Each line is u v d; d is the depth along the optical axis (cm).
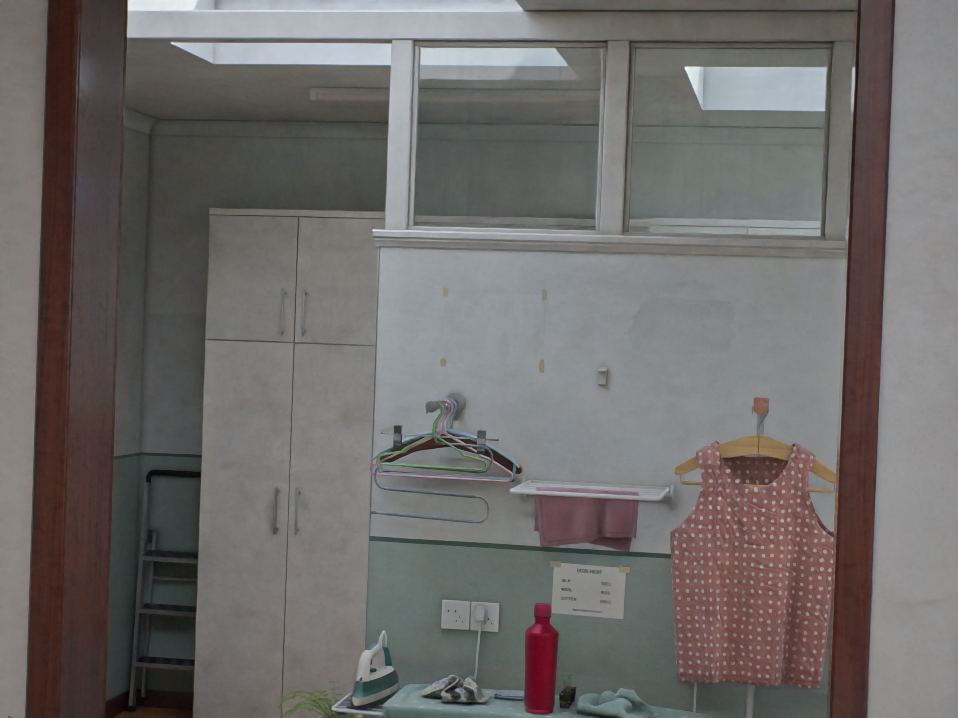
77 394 250.1
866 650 225.7
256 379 746.3
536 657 459.8
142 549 807.9
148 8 566.2
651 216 770.2
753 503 452.4
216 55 629.4
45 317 246.4
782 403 490.6
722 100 704.5
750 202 762.1
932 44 224.6
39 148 247.8
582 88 658.6
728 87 704.0
